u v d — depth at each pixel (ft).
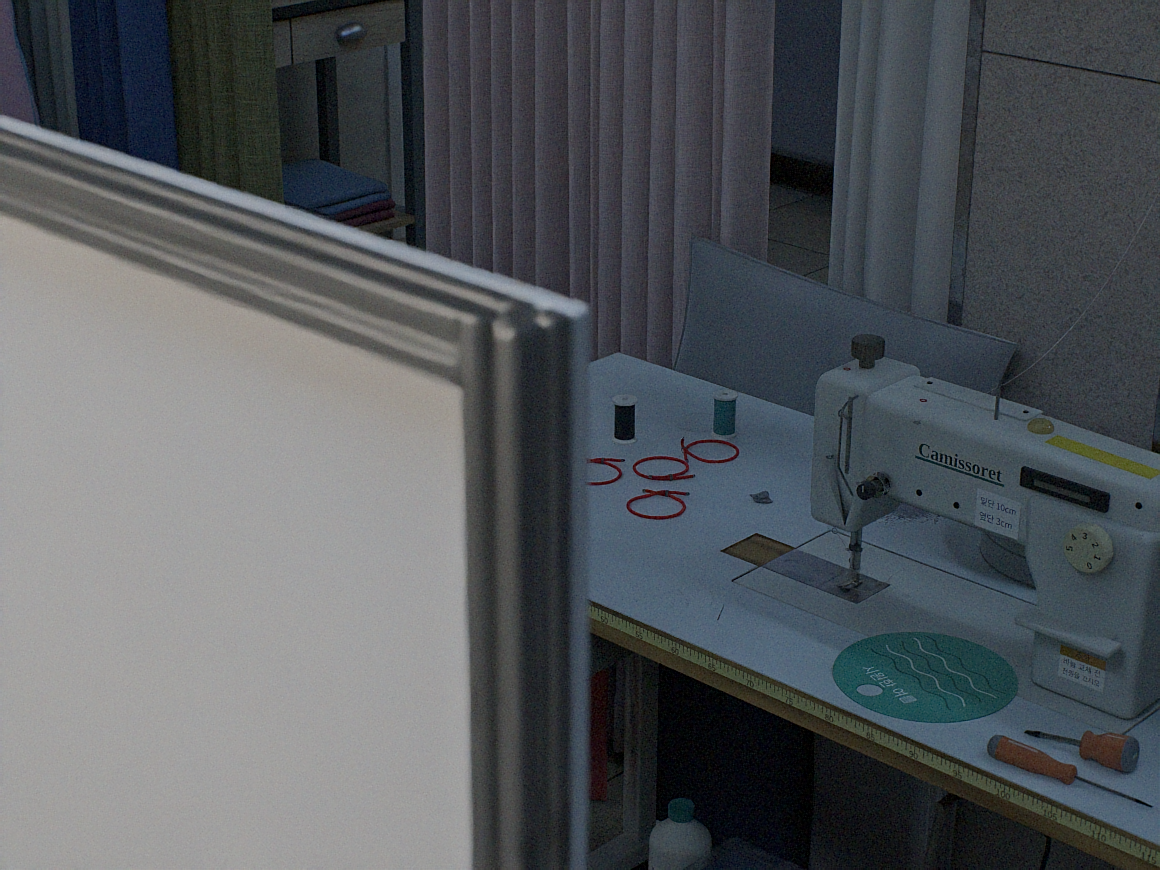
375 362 1.870
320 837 2.150
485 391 1.684
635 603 7.508
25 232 2.228
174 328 2.080
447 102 10.871
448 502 1.853
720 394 8.844
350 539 1.971
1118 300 8.385
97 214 2.025
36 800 2.580
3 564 2.470
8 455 2.388
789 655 7.163
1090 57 8.169
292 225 1.880
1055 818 6.365
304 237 1.854
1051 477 6.702
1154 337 8.320
